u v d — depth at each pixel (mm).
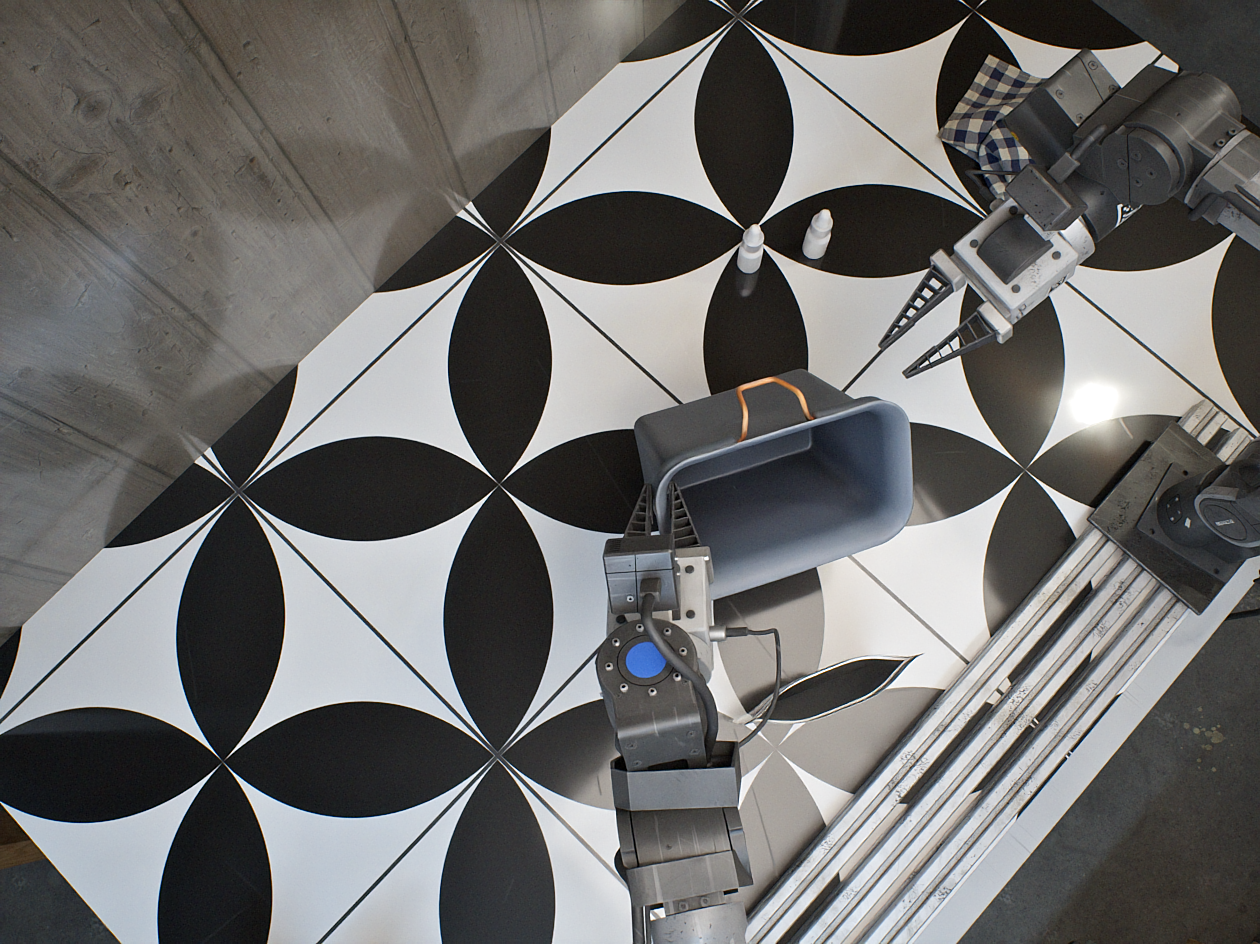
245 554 1041
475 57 938
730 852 570
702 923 557
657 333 1086
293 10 728
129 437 943
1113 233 1104
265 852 979
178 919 966
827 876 938
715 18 1167
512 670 1013
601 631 1020
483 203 1122
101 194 712
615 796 600
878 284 1095
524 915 963
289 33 740
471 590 1030
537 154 1133
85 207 709
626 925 960
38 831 985
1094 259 1097
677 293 1096
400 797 988
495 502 1049
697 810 585
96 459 928
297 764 996
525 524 1044
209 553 1042
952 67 1150
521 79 1025
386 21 811
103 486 967
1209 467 1009
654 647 594
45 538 953
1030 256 732
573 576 1032
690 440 817
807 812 980
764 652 1013
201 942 962
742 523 871
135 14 630
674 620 675
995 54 1153
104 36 624
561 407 1070
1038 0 1167
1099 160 700
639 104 1145
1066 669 975
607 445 1061
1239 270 1093
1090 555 1004
